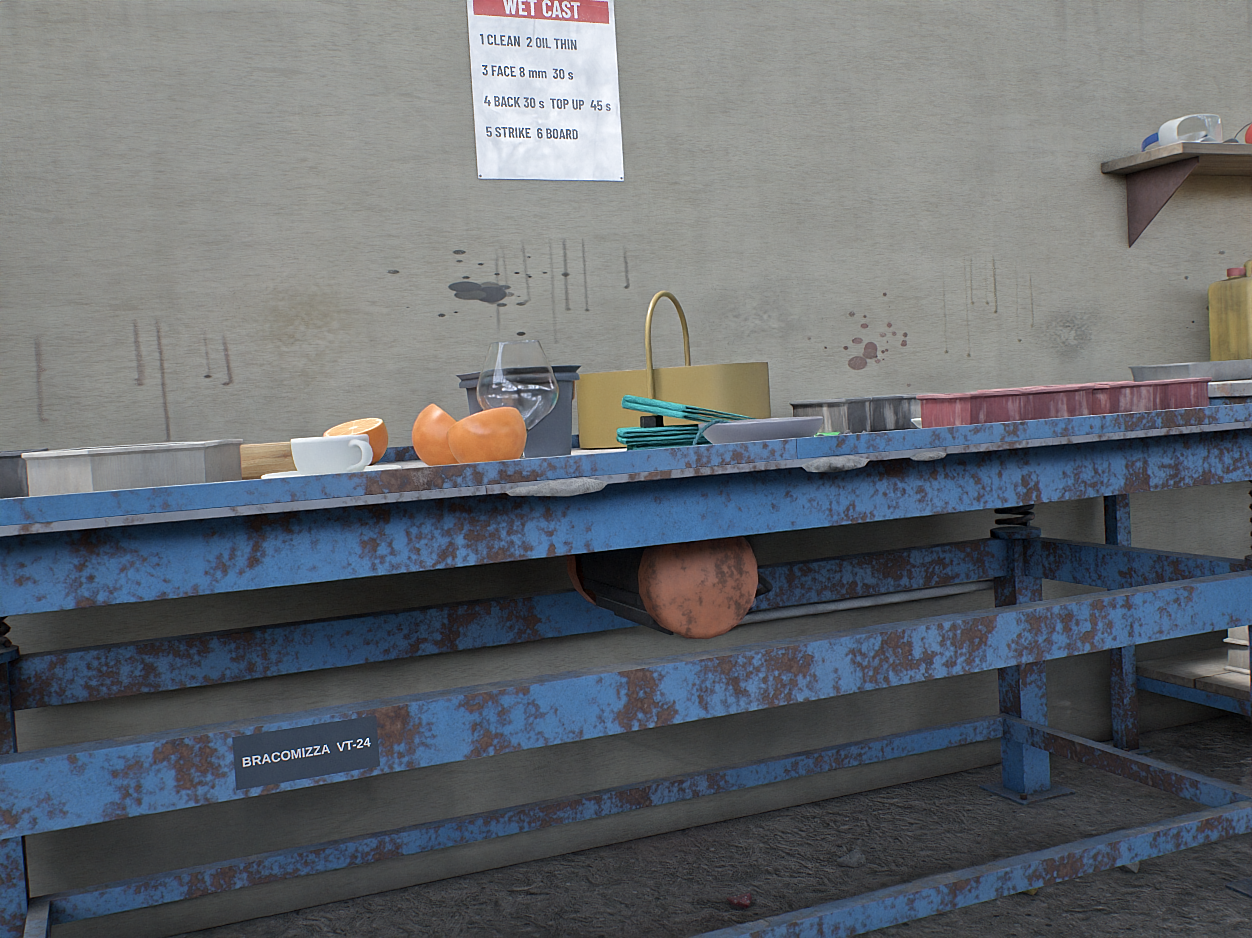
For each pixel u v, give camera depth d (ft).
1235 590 6.421
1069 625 5.995
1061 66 9.432
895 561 8.192
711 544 5.826
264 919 7.244
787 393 8.566
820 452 5.056
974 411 6.213
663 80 8.145
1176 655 9.705
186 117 7.003
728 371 6.903
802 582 7.918
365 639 6.837
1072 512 9.576
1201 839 6.426
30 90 6.692
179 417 7.026
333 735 4.628
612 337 8.047
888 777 8.967
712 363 8.334
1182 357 9.982
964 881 5.838
